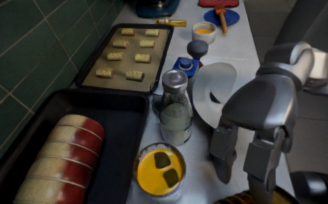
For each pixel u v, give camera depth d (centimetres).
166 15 77.7
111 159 39.6
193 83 38.6
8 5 36.1
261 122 19.8
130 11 86.8
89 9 62.2
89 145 34.6
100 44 66.9
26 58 40.5
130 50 65.1
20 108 40.1
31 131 39.5
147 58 57.9
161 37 68.9
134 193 35.0
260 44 206.7
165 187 23.2
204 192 34.1
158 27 73.1
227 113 24.0
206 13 75.5
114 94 44.2
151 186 23.5
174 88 26.8
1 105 36.2
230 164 24.4
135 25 74.7
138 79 53.1
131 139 42.4
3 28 35.4
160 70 54.8
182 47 64.4
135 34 71.9
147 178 24.1
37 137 40.8
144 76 55.2
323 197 50.1
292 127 19.8
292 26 166.6
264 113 20.0
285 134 20.2
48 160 30.2
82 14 58.7
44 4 44.1
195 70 38.5
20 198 27.0
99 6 68.3
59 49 50.1
